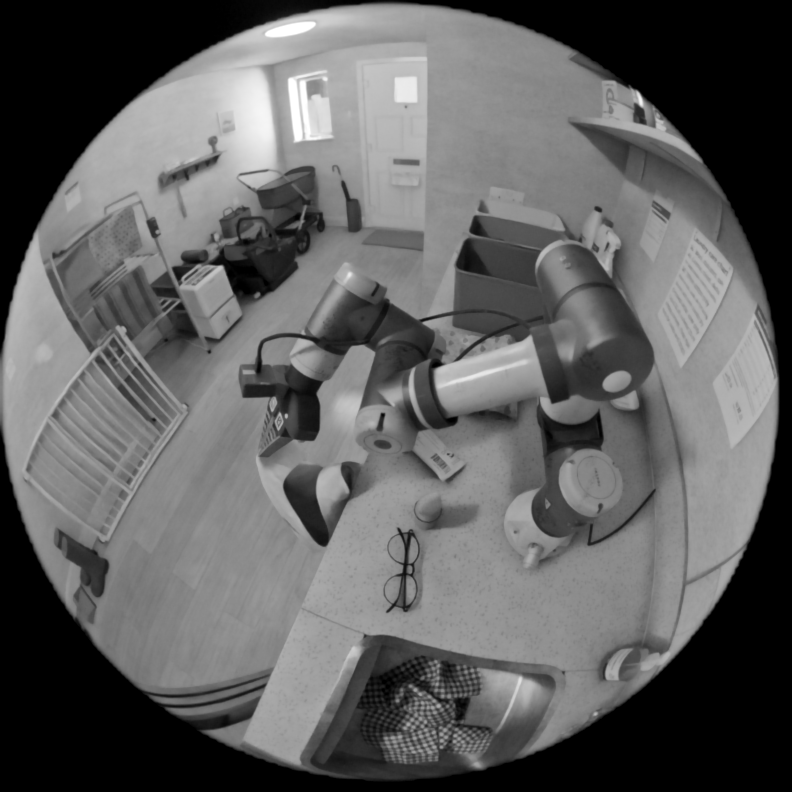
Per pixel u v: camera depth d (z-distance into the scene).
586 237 0.972
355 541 0.482
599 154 0.777
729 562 0.178
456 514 0.507
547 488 0.381
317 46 1.581
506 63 0.626
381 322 0.348
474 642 0.366
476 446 0.592
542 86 0.656
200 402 1.847
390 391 0.293
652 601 0.344
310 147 2.892
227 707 0.328
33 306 0.670
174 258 2.219
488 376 0.247
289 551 1.274
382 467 0.571
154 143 1.452
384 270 2.805
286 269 2.755
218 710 0.294
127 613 0.940
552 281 0.257
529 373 0.229
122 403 1.387
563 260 0.251
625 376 0.186
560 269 0.251
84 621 0.742
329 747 0.256
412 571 0.436
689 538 0.335
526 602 0.399
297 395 0.381
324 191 3.325
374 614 0.404
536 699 0.314
